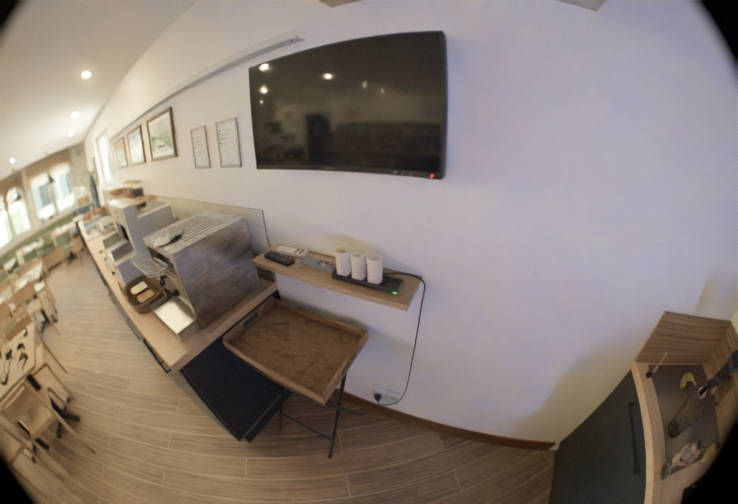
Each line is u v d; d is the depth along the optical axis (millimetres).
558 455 843
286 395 1544
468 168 700
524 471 907
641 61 279
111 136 1892
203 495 804
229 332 1023
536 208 646
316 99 753
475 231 766
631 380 558
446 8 511
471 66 568
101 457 691
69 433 669
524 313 785
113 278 1300
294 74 744
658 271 464
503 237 729
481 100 600
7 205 1611
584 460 589
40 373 950
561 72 452
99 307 2202
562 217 614
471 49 544
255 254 1291
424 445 1228
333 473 1085
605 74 379
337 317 1223
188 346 879
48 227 2929
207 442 1158
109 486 522
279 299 1373
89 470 521
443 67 558
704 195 268
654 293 489
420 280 896
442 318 954
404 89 629
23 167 1904
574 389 778
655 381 433
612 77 369
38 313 1707
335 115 750
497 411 1029
